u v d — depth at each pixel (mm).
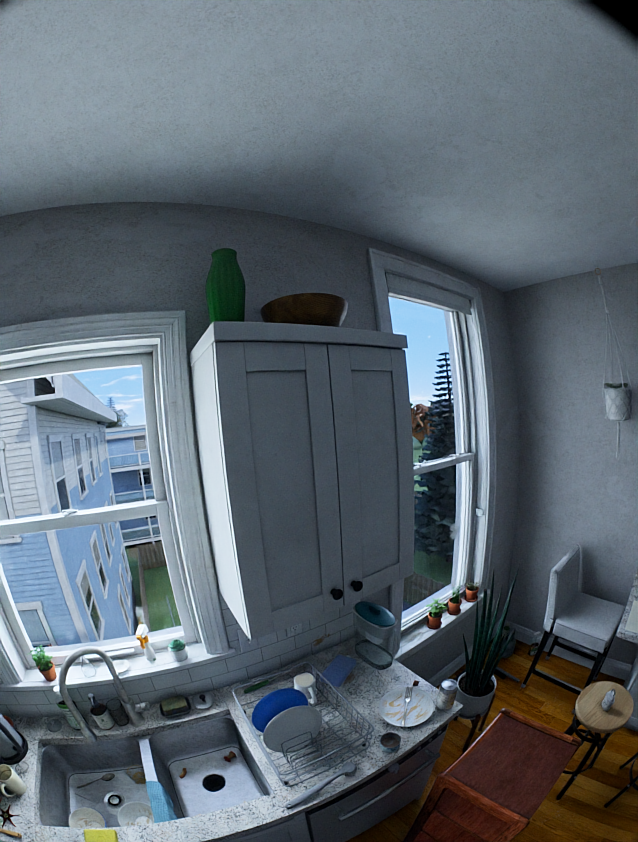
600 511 1463
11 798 281
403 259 1382
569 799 481
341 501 883
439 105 480
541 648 1412
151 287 917
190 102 473
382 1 170
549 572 1808
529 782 407
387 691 978
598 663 1008
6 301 691
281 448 802
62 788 511
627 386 1153
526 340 1852
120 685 808
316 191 955
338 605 902
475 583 1908
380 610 1170
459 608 1772
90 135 476
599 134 324
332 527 874
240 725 868
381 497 962
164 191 836
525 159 601
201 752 889
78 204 754
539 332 1745
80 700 804
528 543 1987
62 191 656
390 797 754
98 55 227
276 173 837
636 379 1167
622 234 779
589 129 330
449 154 685
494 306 1844
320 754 713
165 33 231
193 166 741
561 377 1660
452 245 1339
